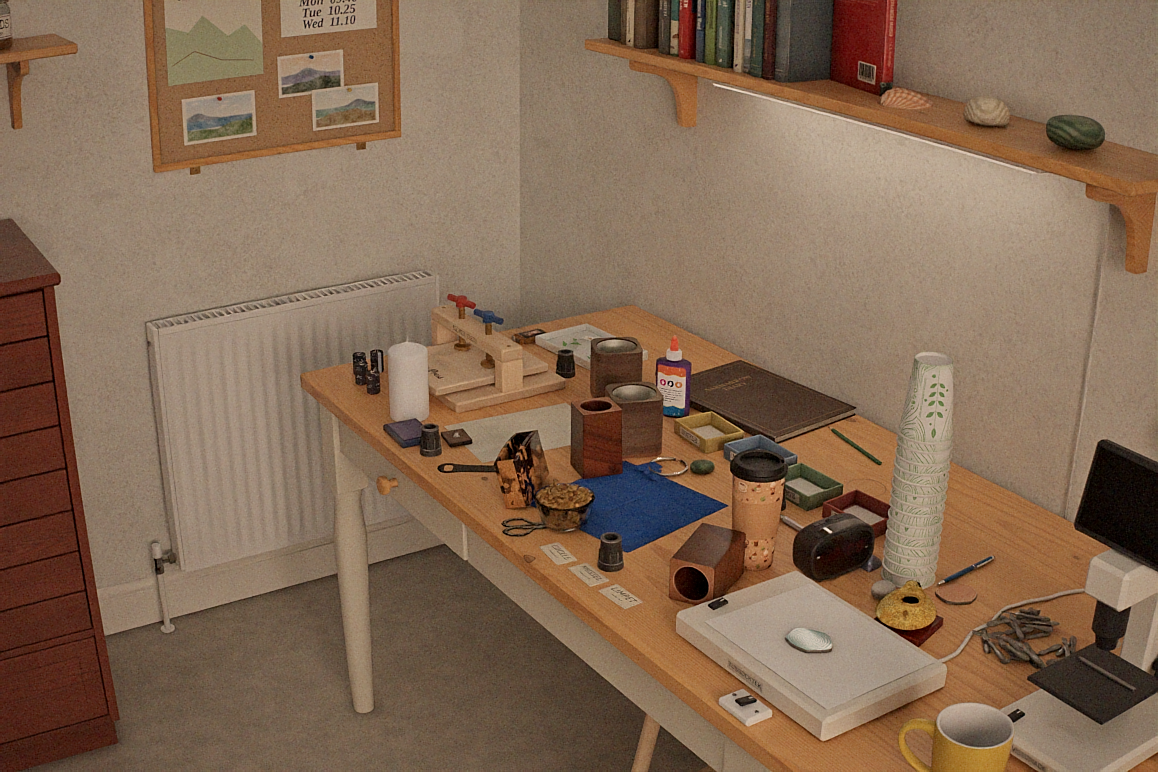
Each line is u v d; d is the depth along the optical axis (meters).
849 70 2.282
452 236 3.398
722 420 2.461
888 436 2.462
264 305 3.113
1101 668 1.612
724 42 2.407
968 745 1.539
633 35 2.624
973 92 2.178
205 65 2.897
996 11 2.097
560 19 3.146
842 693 1.662
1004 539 2.108
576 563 2.036
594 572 2.009
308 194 3.151
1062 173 1.822
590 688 3.073
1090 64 1.968
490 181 3.405
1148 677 1.597
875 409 2.540
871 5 2.189
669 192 2.937
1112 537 1.543
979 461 2.342
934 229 2.321
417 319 3.326
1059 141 1.872
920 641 1.827
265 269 3.154
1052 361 2.160
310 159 3.124
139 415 3.096
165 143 2.908
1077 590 1.951
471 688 3.065
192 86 2.898
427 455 2.360
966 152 2.076
